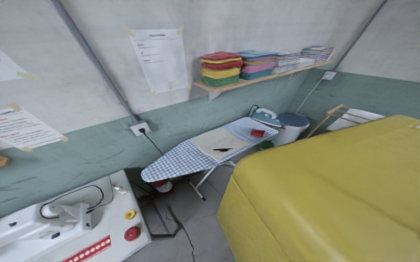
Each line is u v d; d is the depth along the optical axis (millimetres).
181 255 1040
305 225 220
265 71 762
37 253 527
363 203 232
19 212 478
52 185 734
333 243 195
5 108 440
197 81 746
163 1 461
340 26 1092
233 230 686
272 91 1296
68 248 585
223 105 1042
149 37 509
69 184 790
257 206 314
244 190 355
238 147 903
